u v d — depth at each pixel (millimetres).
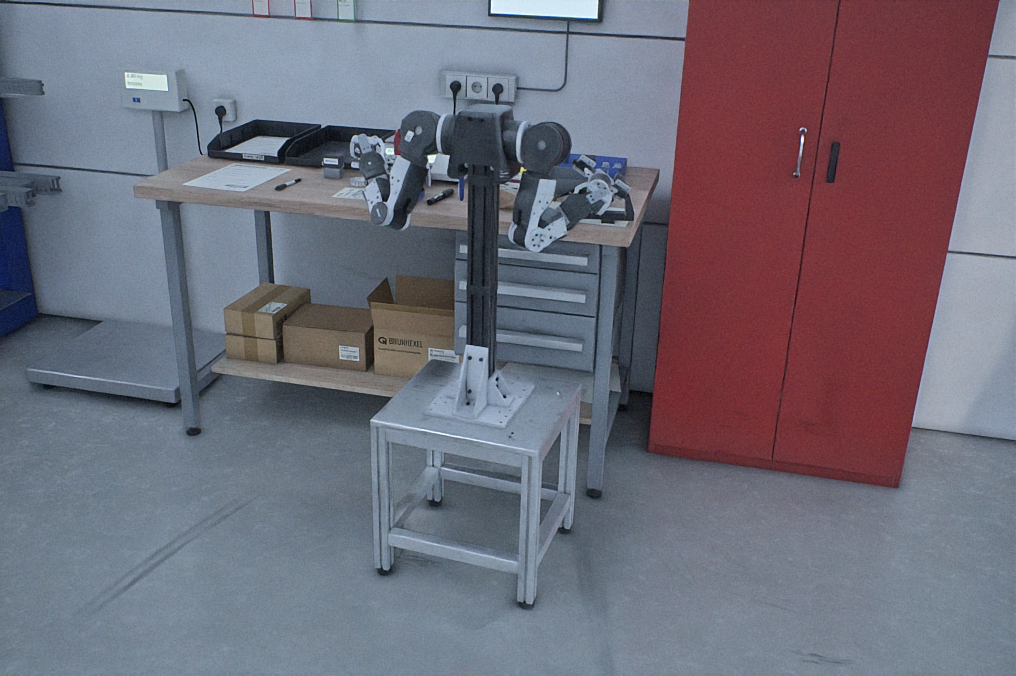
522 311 2933
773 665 2462
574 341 2905
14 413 3544
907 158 2826
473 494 3136
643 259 3617
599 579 2758
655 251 3595
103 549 2827
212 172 3197
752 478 3265
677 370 3236
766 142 2903
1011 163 3201
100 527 2924
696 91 2897
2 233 4089
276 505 3052
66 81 3915
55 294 4314
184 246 4066
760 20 2784
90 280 4242
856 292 3002
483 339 2585
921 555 2898
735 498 3152
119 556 2799
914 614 2654
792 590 2735
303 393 3742
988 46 2672
